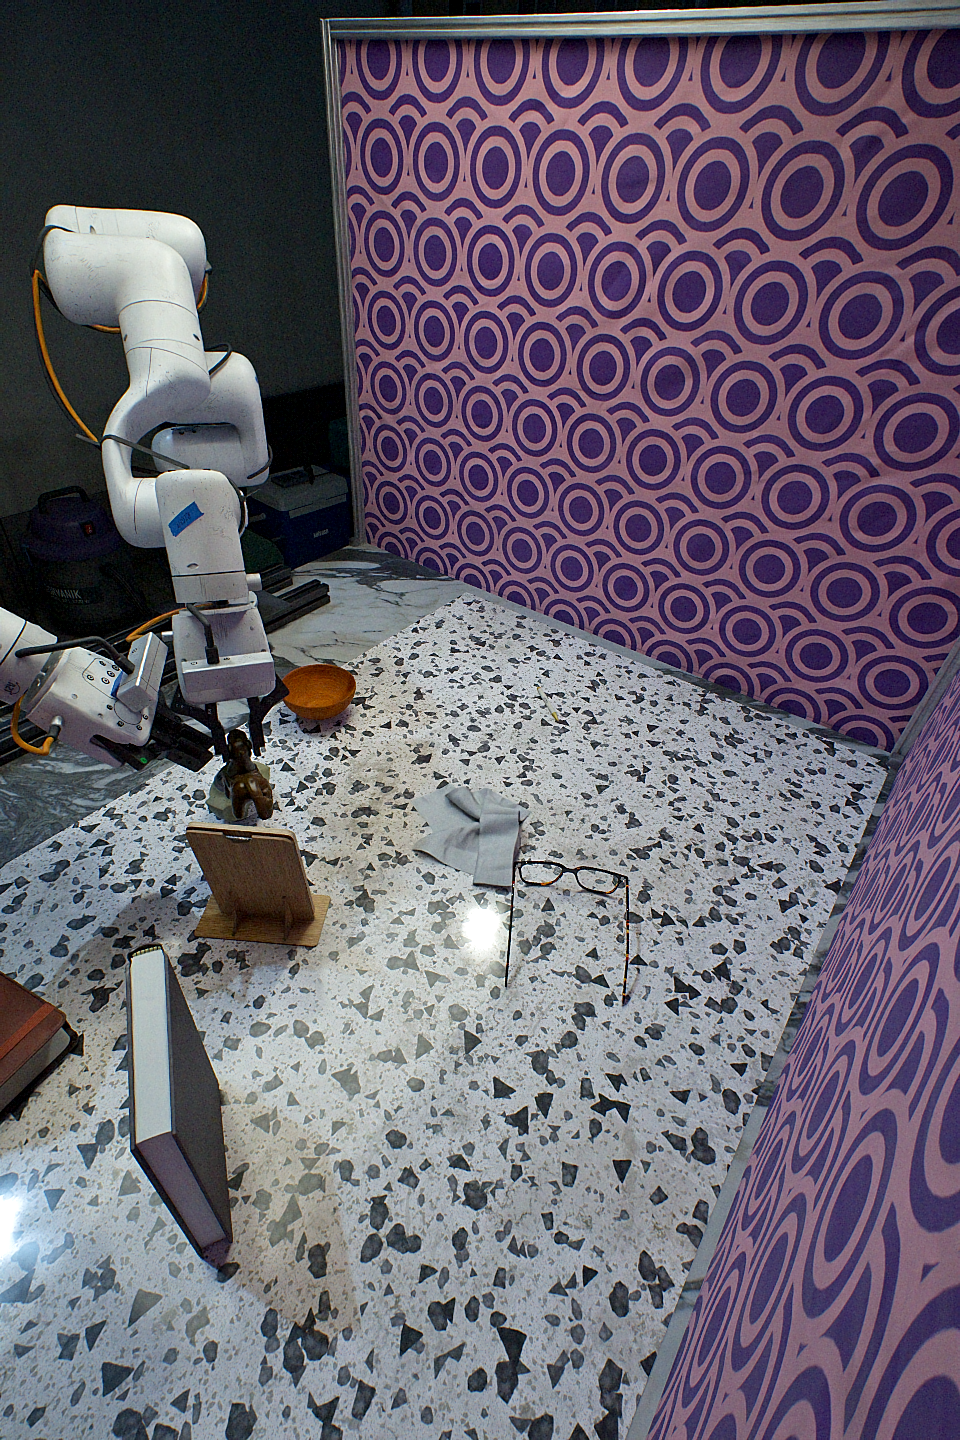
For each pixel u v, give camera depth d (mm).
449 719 1144
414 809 982
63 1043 695
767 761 1108
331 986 768
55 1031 671
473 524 1424
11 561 2805
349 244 1276
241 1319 552
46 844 899
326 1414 515
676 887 902
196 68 2612
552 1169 643
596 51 923
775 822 1004
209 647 709
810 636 1126
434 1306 564
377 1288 570
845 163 833
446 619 1391
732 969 814
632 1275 587
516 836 923
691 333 1014
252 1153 639
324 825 949
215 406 1034
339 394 3705
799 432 994
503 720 1150
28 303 2500
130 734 680
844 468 983
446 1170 637
